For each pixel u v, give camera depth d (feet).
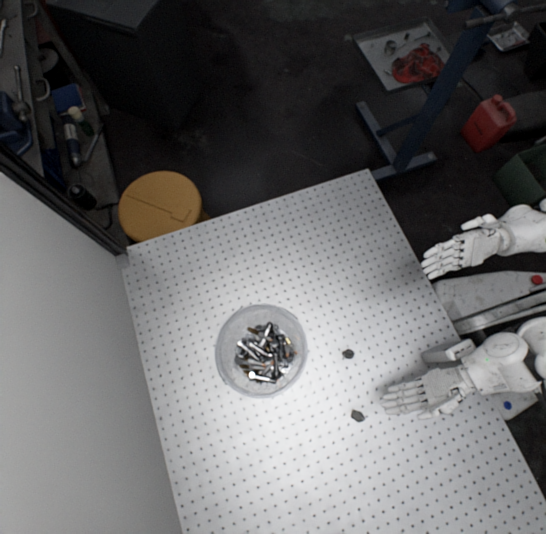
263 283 2.994
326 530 2.374
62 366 1.698
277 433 2.586
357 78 6.951
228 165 6.209
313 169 6.190
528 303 3.871
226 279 3.004
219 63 7.073
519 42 7.222
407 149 5.464
